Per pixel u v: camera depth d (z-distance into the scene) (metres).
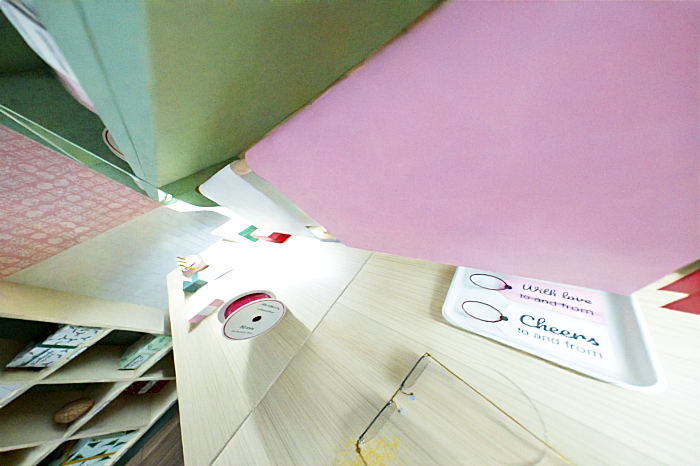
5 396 0.713
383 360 0.242
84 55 0.085
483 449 0.157
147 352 1.001
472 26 0.055
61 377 0.789
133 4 0.053
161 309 1.214
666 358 0.158
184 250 1.278
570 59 0.051
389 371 0.229
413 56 0.067
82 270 0.981
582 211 0.091
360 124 0.096
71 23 0.070
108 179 1.014
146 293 1.164
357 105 0.090
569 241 0.111
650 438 0.133
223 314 0.344
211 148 0.273
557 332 0.194
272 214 0.364
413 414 0.190
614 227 0.092
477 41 0.056
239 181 0.263
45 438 0.773
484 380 0.190
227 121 0.186
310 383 0.253
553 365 0.180
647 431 0.136
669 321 0.174
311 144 0.126
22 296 0.787
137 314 1.037
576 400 0.159
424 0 0.129
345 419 0.208
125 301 1.103
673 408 0.139
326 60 0.152
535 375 0.179
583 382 0.165
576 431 0.147
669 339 0.166
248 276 0.586
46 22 0.076
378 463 0.173
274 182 0.212
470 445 0.161
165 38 0.065
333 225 0.261
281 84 0.157
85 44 0.078
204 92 0.112
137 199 1.098
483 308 0.242
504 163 0.086
